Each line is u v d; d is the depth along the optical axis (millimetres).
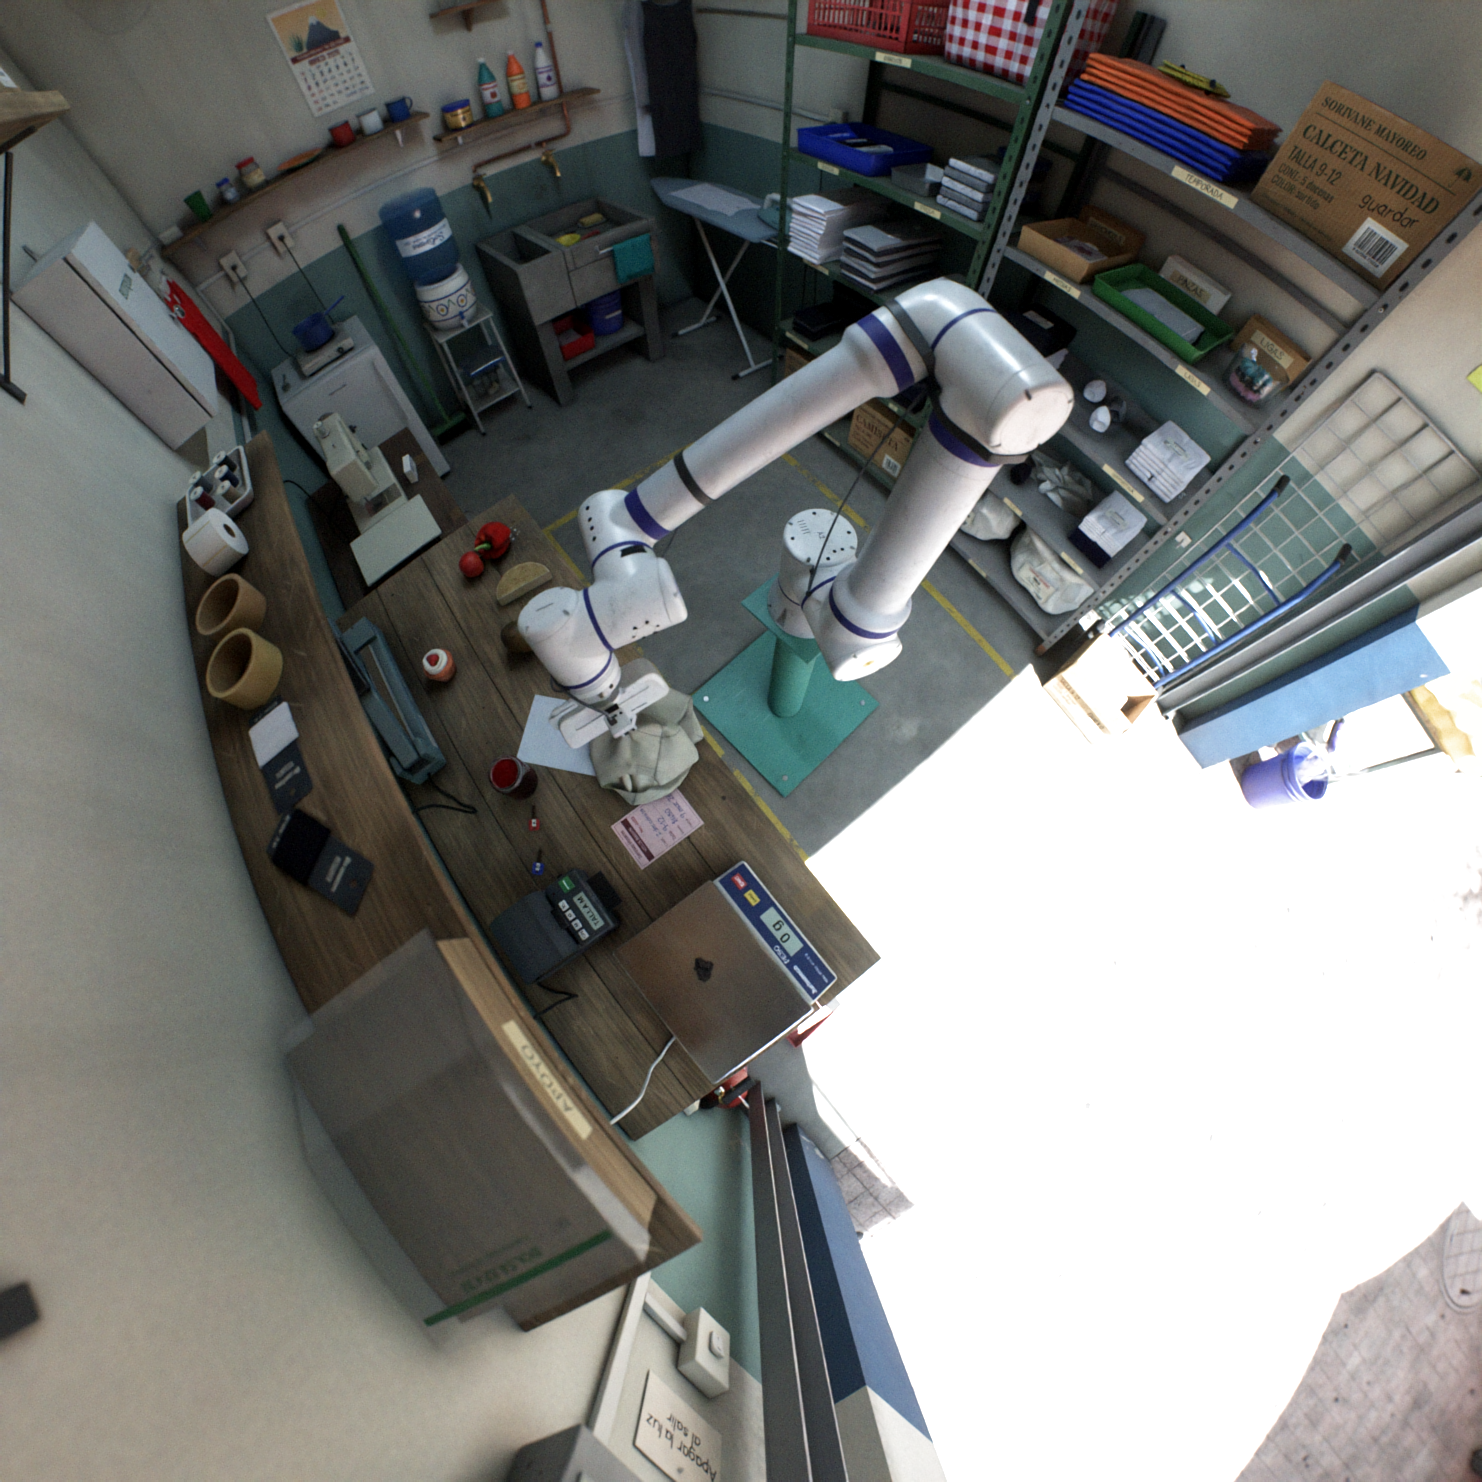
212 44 684
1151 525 1639
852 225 1501
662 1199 386
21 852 225
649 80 1411
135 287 545
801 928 966
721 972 855
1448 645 799
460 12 996
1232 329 917
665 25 1222
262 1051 351
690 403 2556
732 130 1730
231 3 630
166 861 371
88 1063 198
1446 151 289
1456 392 578
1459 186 302
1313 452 972
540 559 1224
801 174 1708
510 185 1730
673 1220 379
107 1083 203
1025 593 2027
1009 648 2093
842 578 966
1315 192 472
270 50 790
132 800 363
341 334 1625
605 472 2414
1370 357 703
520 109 1375
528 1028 436
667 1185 820
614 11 1228
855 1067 1633
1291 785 1583
